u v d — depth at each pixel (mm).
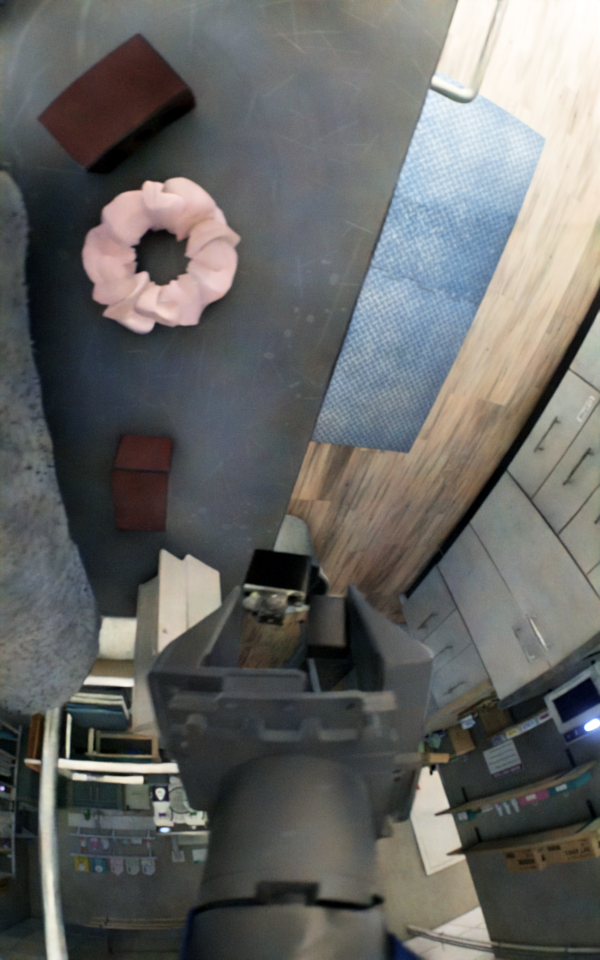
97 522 400
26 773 2880
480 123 697
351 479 1508
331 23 143
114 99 131
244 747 113
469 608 1622
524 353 1244
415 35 150
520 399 1389
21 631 235
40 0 87
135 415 325
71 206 201
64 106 125
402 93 183
